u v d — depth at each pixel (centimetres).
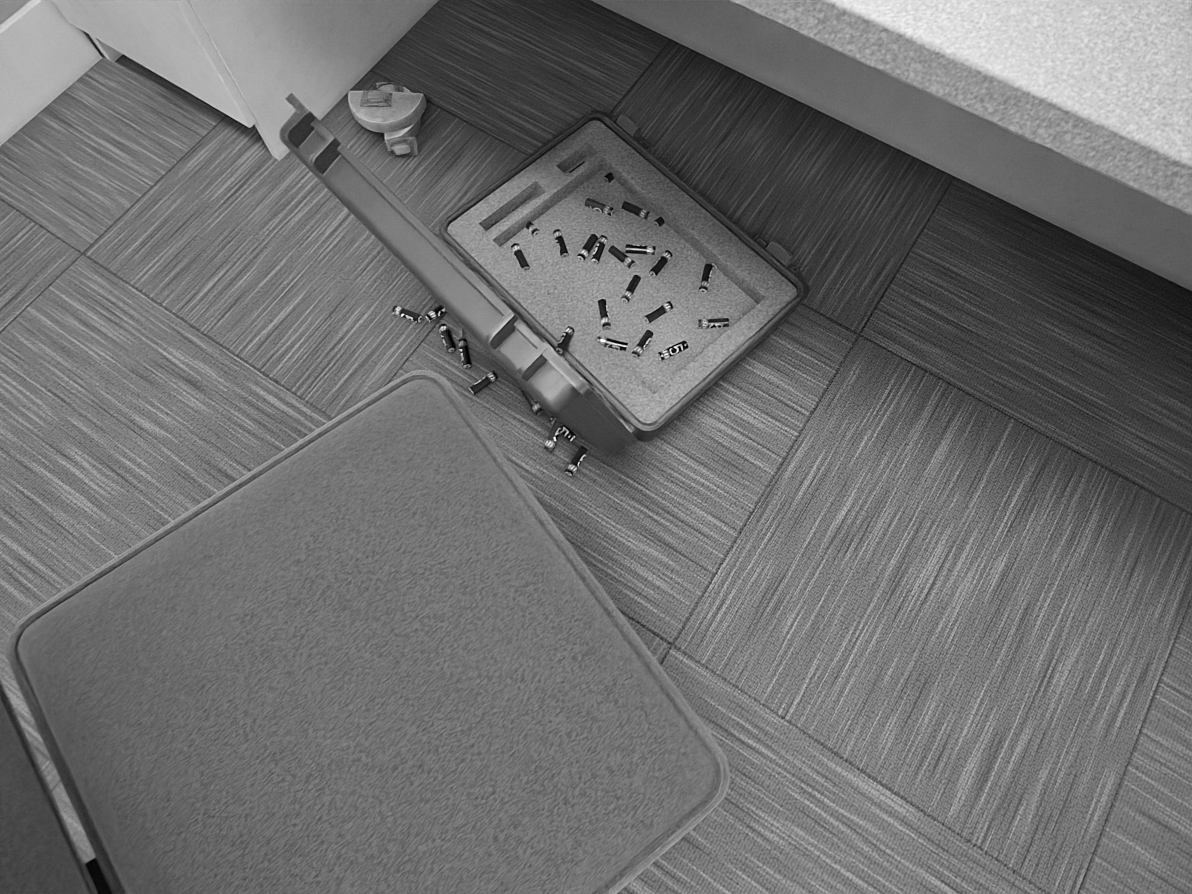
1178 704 101.8
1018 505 111.5
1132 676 103.1
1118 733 100.6
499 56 141.8
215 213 129.7
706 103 137.8
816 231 128.1
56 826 53.0
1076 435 115.2
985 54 44.6
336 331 121.8
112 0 113.7
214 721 57.5
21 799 51.5
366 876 54.3
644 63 141.1
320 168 80.1
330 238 127.9
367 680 59.5
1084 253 126.5
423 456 65.1
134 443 115.2
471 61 141.4
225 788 55.8
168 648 59.6
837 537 109.9
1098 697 102.2
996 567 108.3
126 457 114.4
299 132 80.7
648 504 111.7
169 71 124.0
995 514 111.0
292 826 55.2
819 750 100.0
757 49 133.9
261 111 124.1
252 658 59.0
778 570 108.2
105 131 135.9
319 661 59.6
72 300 123.9
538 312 113.9
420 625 60.4
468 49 142.4
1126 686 102.7
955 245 127.1
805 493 112.2
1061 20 45.5
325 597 60.6
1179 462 113.7
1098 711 101.6
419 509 63.0
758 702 102.1
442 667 59.6
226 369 119.5
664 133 135.4
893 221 128.8
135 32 118.7
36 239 128.0
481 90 139.0
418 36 143.6
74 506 111.8
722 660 104.0
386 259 126.4
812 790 98.3
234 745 56.9
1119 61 44.4
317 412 116.9
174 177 132.4
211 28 108.3
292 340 121.2
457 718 58.5
